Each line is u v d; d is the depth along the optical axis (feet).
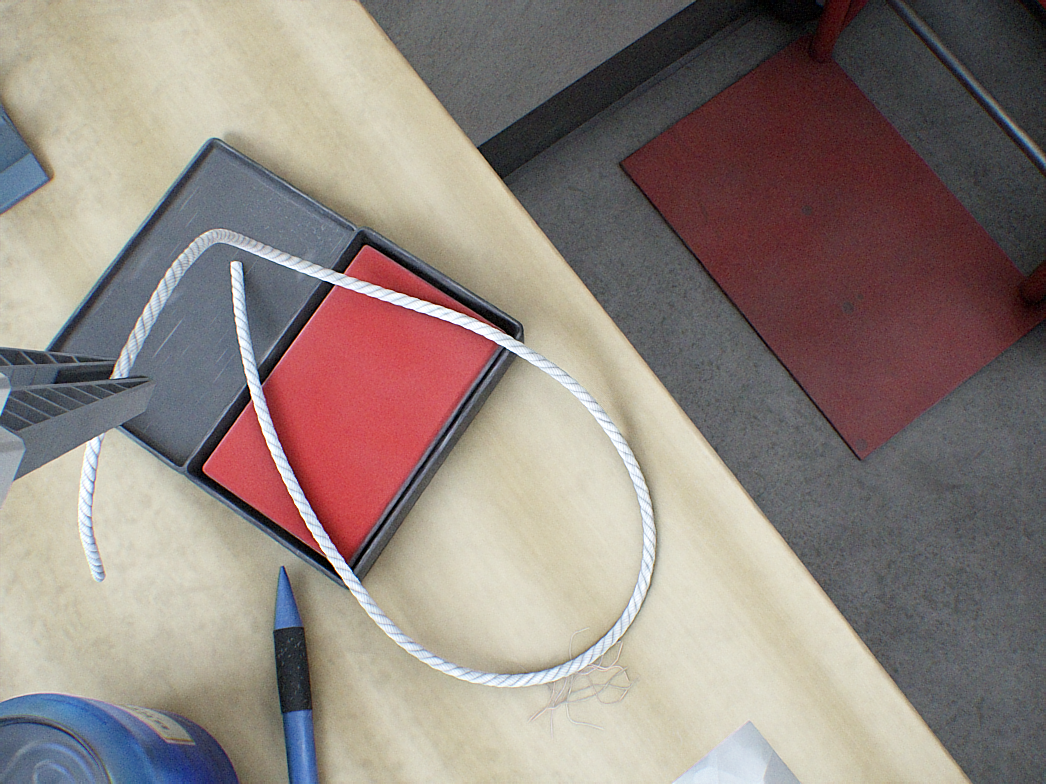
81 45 1.731
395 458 1.521
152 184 1.673
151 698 1.504
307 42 1.719
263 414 1.518
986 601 4.345
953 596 4.354
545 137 4.729
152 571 1.543
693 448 1.560
